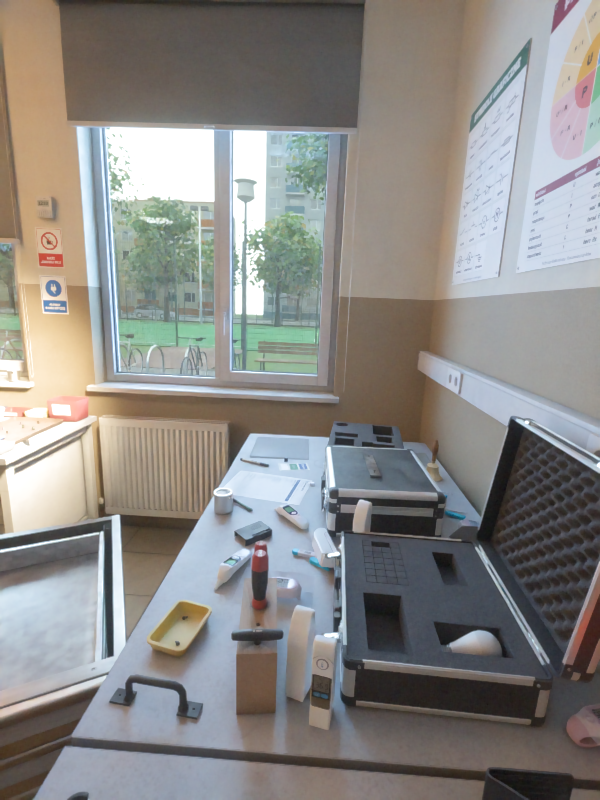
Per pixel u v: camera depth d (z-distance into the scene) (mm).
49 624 1074
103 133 2193
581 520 681
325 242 2210
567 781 502
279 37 1913
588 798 551
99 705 650
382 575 857
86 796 498
